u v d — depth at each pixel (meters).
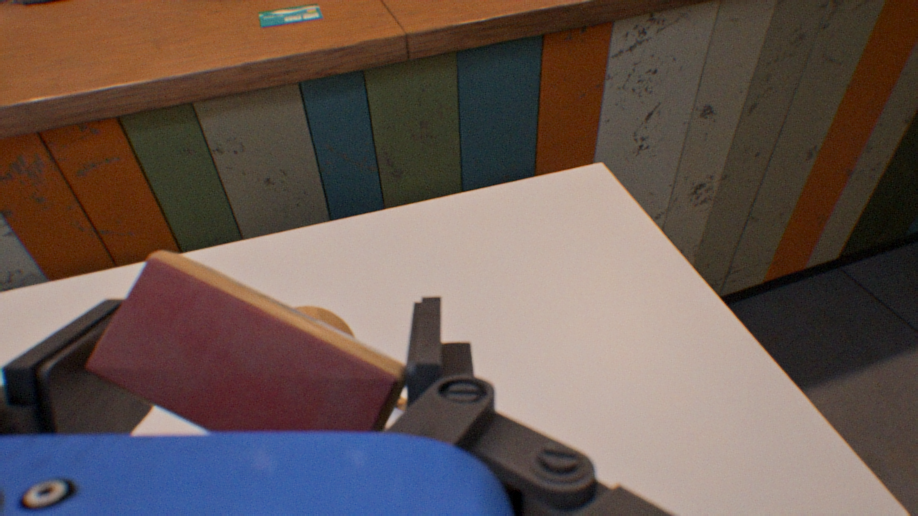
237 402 0.124
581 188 0.726
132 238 0.894
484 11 0.860
